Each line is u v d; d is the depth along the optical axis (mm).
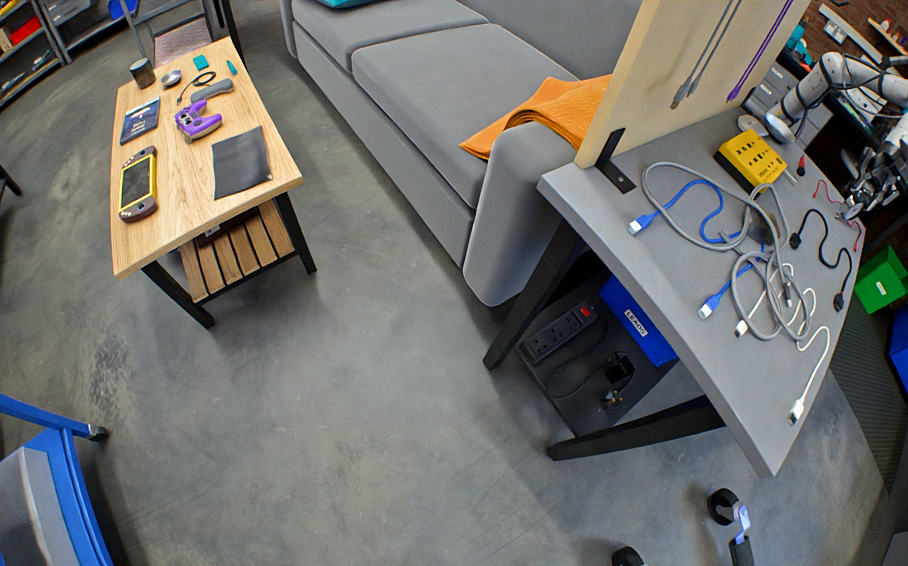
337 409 994
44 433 621
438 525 873
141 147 816
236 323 1077
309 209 1299
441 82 975
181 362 996
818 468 958
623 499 926
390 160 1185
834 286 426
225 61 1031
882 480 900
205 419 929
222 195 745
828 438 1019
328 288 1162
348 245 1241
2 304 957
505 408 1037
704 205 457
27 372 864
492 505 908
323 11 1205
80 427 726
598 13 928
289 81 1685
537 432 1010
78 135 1475
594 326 990
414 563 819
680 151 510
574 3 972
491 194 738
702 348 351
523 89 996
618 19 886
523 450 984
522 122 693
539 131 644
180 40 1678
